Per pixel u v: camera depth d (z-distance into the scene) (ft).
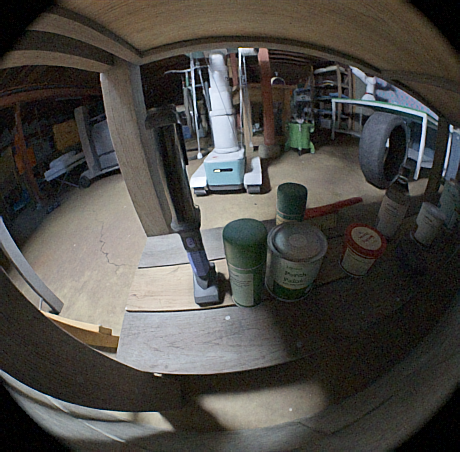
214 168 3.264
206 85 6.714
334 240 1.452
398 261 1.084
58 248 2.649
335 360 1.013
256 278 0.863
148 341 0.861
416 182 3.747
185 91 5.235
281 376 1.015
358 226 1.146
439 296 0.968
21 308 0.168
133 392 0.472
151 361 0.748
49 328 0.247
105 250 2.526
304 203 1.087
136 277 1.315
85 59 0.465
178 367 0.732
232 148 3.528
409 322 0.979
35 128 7.944
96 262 2.286
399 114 5.463
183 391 0.942
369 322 0.774
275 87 5.074
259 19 0.586
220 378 1.055
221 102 2.976
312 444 0.196
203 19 0.557
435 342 0.371
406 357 0.669
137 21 0.391
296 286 0.936
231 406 0.831
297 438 0.303
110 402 0.301
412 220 1.475
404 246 1.011
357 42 0.587
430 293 1.087
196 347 0.844
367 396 0.454
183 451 0.243
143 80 12.728
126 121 1.108
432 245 1.069
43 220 4.153
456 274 0.991
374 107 6.379
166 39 0.738
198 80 18.510
